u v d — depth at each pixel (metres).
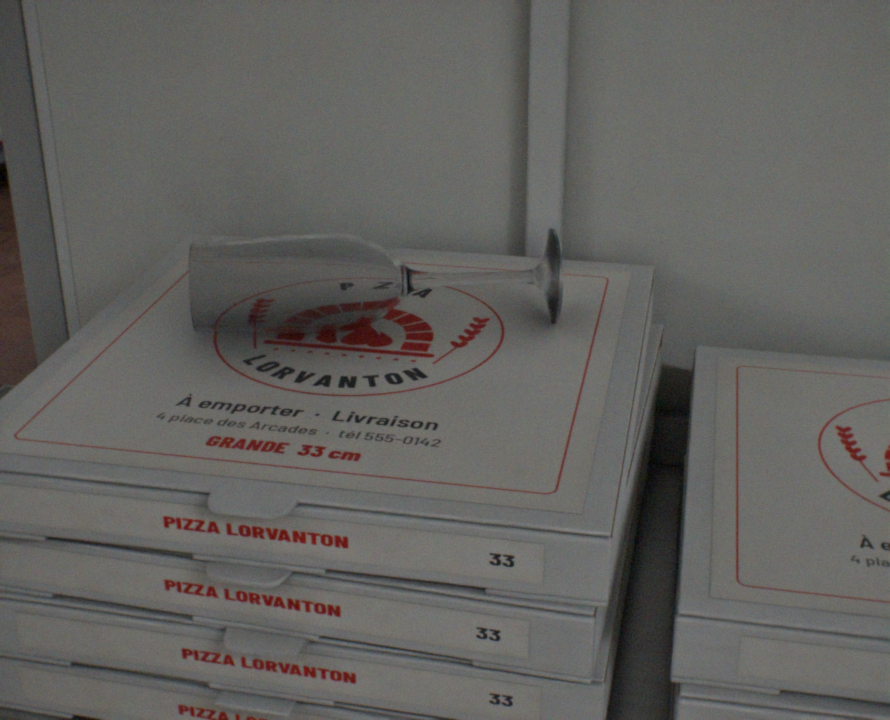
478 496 0.598
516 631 0.595
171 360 0.733
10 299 4.890
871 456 0.713
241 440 0.648
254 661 0.642
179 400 0.688
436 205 0.910
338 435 0.652
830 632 0.576
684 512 0.664
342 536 0.598
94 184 0.965
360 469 0.621
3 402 0.687
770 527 0.648
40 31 0.922
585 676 0.597
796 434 0.736
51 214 0.986
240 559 0.617
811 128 0.830
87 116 0.942
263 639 0.630
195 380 0.710
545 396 0.691
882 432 0.738
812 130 0.831
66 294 1.011
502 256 0.885
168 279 0.846
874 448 0.721
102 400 0.688
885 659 0.572
